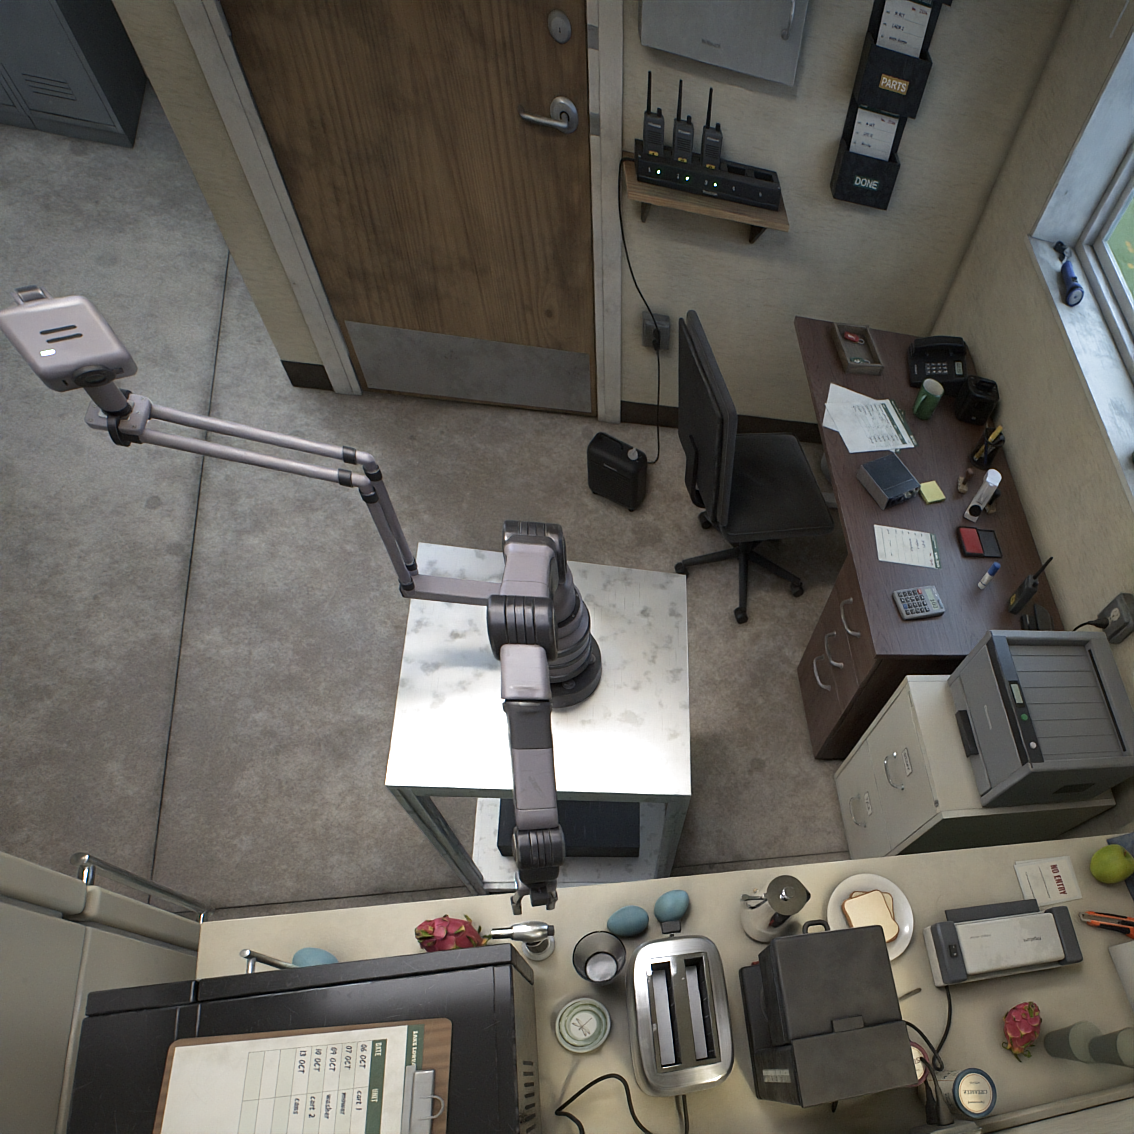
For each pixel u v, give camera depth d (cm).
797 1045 94.5
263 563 225.2
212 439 235.3
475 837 200.1
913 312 265.5
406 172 199.7
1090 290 212.5
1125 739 172.8
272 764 204.7
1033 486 222.1
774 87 196.1
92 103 254.1
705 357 188.9
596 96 190.5
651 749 140.9
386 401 259.9
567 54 182.6
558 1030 116.4
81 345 72.2
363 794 208.8
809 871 141.6
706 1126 119.4
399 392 260.2
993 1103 118.0
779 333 264.1
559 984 120.9
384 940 115.8
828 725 235.3
